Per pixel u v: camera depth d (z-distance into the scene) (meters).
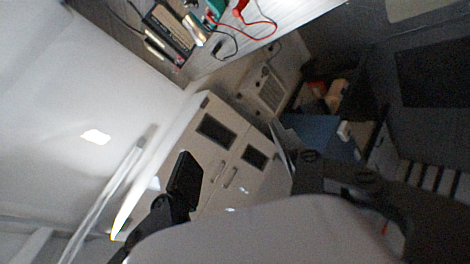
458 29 0.768
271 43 1.231
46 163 0.668
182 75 0.894
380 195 0.057
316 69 1.454
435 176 1.753
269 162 1.007
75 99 0.686
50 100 0.647
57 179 0.694
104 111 0.746
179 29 0.465
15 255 0.530
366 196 0.059
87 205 0.765
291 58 1.351
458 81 0.955
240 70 1.116
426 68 0.982
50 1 0.573
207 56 0.573
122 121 0.789
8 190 0.623
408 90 1.168
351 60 1.198
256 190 0.982
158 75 0.844
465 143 1.321
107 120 0.757
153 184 0.645
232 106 1.126
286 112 1.279
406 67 1.038
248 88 0.979
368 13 0.894
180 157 0.119
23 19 0.530
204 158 0.753
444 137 1.379
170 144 0.699
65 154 0.696
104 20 0.685
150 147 0.877
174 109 0.915
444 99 1.091
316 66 1.423
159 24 0.435
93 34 0.686
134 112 0.811
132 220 0.623
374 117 1.345
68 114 0.682
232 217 0.058
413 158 1.887
